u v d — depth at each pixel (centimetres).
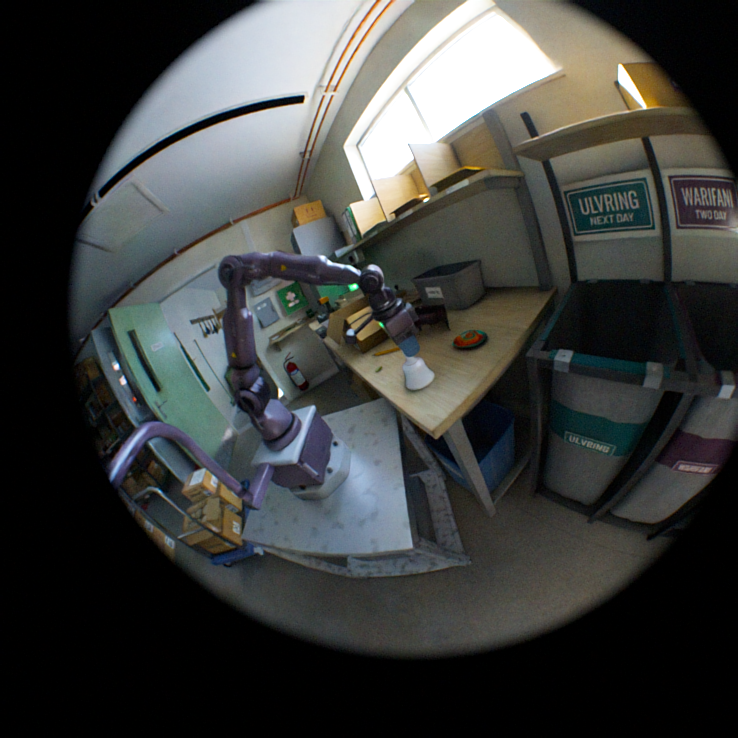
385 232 106.8
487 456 65.6
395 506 34.7
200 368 209.3
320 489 38.7
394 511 33.5
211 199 118.1
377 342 81.1
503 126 52.0
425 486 83.9
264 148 106.2
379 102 86.5
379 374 60.4
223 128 61.1
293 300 231.0
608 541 25.8
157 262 121.0
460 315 78.2
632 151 26.3
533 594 21.3
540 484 66.7
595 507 41.7
